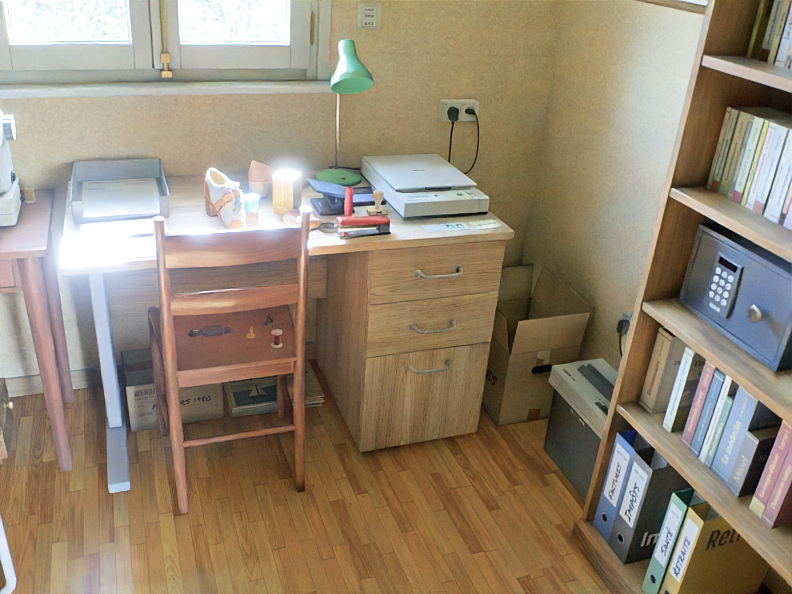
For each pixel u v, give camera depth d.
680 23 2.021
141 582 1.874
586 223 2.543
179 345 2.024
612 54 2.314
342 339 2.403
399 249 2.046
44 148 2.194
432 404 2.350
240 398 2.543
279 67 2.301
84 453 2.290
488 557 2.032
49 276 2.282
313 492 2.212
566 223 2.660
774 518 1.489
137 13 2.096
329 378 2.623
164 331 1.836
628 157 2.295
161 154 2.320
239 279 2.411
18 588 1.826
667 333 1.750
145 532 2.024
